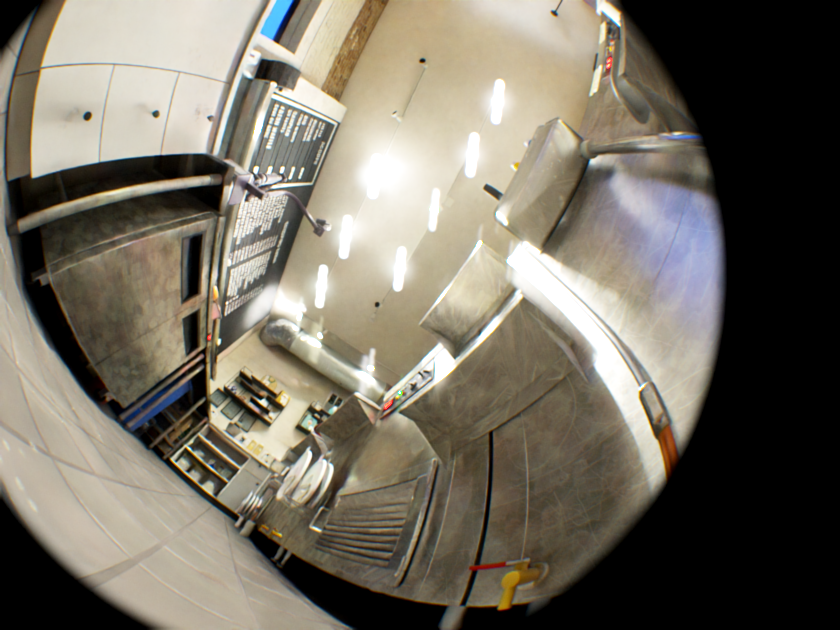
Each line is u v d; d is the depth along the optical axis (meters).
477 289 0.550
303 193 3.253
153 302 0.823
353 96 2.677
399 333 3.723
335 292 3.965
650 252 0.101
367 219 3.285
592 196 0.261
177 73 0.521
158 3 0.246
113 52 0.271
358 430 0.922
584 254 0.258
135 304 0.729
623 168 0.162
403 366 3.924
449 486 0.261
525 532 0.082
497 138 2.136
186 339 1.198
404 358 3.855
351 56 2.258
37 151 0.239
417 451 0.434
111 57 0.278
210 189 1.022
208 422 2.504
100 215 0.617
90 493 0.099
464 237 2.788
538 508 0.097
